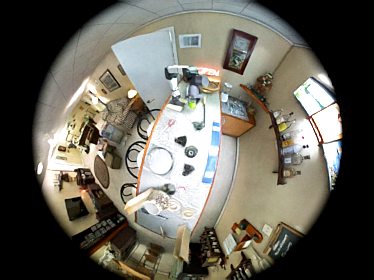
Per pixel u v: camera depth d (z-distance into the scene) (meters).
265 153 0.651
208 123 0.704
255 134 0.974
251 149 1.034
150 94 1.003
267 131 0.663
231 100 1.172
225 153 1.598
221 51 0.442
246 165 1.062
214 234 0.606
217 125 0.681
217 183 1.375
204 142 0.643
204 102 0.769
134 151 1.735
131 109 1.617
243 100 1.146
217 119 0.715
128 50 0.228
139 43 0.230
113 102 1.531
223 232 0.517
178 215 0.410
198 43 0.405
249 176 0.861
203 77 0.270
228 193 1.244
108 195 1.149
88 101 1.683
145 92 0.898
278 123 0.407
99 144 1.416
